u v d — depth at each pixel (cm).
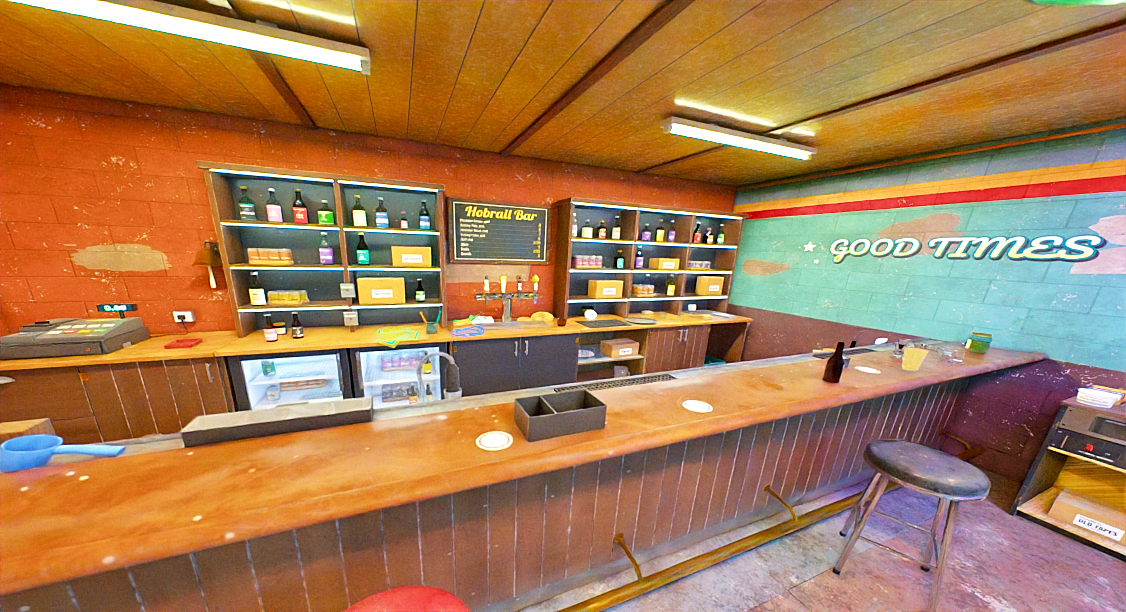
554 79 164.6
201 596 89.5
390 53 146.9
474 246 304.3
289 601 98.8
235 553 89.8
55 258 214.0
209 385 211.7
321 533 97.0
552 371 301.5
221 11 120.8
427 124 230.7
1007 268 225.1
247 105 208.4
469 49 142.1
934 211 253.9
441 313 291.4
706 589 146.9
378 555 105.5
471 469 82.7
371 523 101.8
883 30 122.1
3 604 74.8
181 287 239.9
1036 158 212.3
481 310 324.4
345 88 181.3
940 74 149.3
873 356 199.2
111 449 88.9
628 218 339.0
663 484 147.3
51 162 203.2
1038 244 213.5
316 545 97.4
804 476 191.0
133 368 196.1
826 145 246.9
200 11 120.4
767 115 198.2
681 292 373.9
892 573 157.3
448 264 302.2
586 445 94.6
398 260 262.5
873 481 162.5
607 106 193.1
